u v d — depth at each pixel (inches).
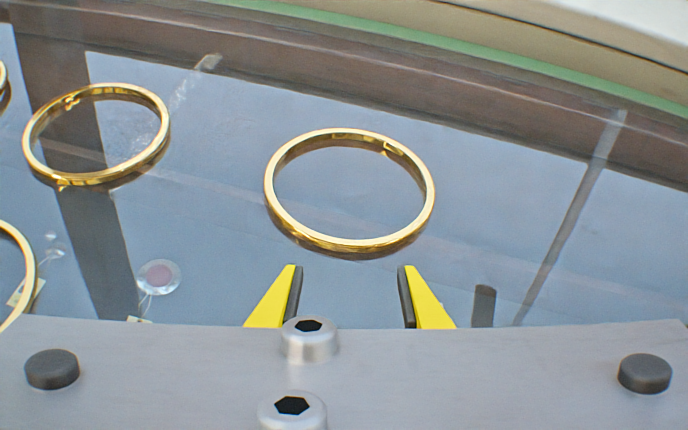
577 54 14.20
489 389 2.21
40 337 2.53
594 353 2.43
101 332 2.62
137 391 2.17
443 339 2.62
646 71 13.88
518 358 2.43
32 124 10.28
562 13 13.66
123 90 11.32
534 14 13.90
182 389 2.21
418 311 4.97
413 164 10.47
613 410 2.01
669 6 14.75
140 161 9.85
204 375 2.31
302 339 2.41
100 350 2.46
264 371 2.36
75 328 2.64
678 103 14.15
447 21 14.62
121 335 2.61
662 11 14.34
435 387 2.24
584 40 14.07
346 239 9.03
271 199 9.47
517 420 2.01
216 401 2.14
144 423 1.98
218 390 2.21
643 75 13.98
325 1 15.11
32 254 8.23
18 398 2.04
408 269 6.06
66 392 2.12
